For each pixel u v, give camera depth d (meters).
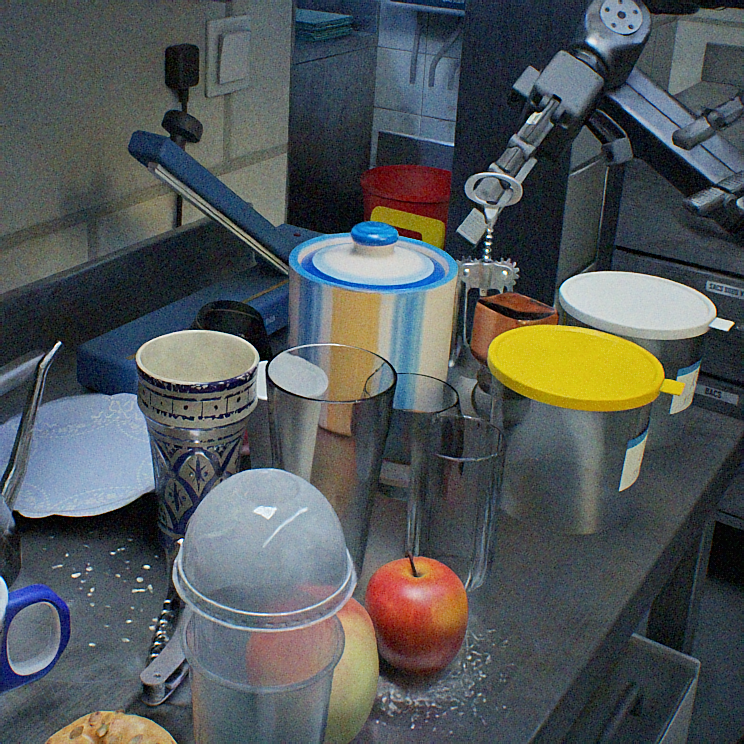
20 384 1.000
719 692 2.138
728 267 2.095
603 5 1.257
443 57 3.016
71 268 1.121
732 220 1.274
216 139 1.292
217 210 1.081
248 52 1.297
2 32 1.005
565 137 1.226
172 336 0.839
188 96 1.208
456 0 2.830
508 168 1.160
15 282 1.082
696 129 1.106
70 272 1.111
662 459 0.985
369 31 3.105
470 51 2.314
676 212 2.126
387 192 2.763
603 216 2.223
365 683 0.634
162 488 0.816
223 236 1.303
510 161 1.162
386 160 3.174
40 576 0.800
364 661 0.638
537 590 0.805
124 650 0.731
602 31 1.245
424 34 3.031
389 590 0.698
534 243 2.337
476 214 1.226
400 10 3.056
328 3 3.160
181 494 0.808
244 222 1.108
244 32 1.266
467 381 1.114
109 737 0.625
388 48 3.109
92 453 0.943
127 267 1.176
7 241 1.065
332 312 0.948
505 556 0.842
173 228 1.264
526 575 0.821
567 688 0.715
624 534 0.875
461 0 2.823
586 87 1.203
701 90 2.513
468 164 2.381
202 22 1.229
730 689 2.147
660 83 2.630
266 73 1.344
